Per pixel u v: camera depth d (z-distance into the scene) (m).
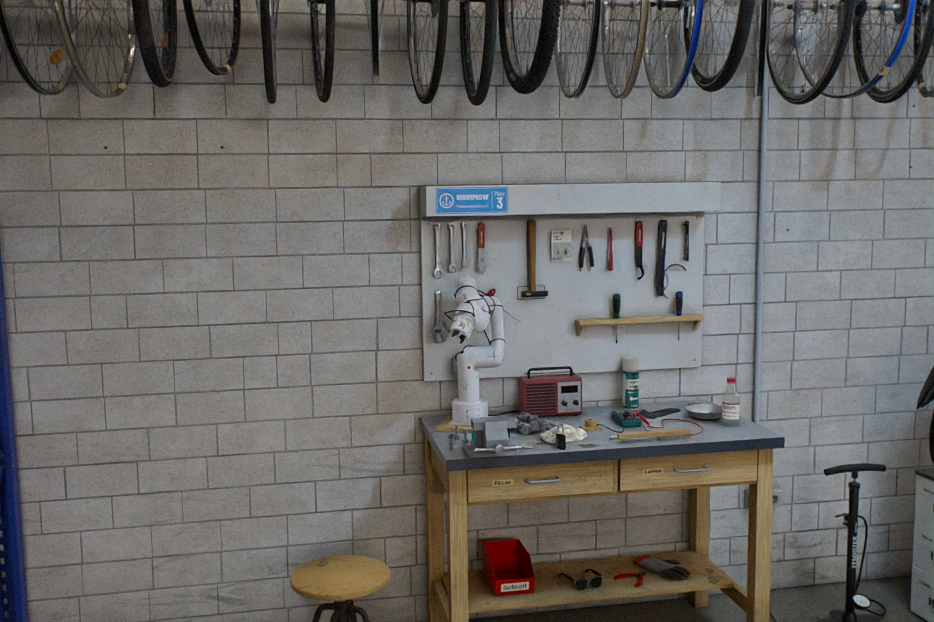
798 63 3.743
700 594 3.845
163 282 3.388
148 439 3.447
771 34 3.593
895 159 3.875
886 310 3.953
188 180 3.358
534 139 3.578
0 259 3.194
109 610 3.494
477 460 3.037
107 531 3.456
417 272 3.556
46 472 3.389
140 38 2.675
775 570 4.006
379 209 3.499
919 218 3.929
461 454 3.079
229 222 3.406
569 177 3.623
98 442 3.411
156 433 3.446
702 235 3.732
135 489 3.456
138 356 3.400
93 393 3.387
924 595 3.708
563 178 3.618
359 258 3.507
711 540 3.931
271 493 3.554
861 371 3.966
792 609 3.824
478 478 3.089
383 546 3.663
